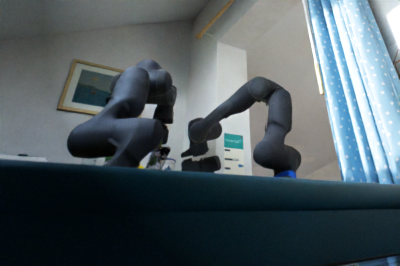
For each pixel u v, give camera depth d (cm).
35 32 187.9
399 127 95.8
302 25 300.8
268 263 41.8
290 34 307.0
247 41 238.9
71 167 33.1
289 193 49.0
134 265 32.5
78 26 205.0
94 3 195.0
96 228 32.1
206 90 218.0
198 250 37.2
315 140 514.7
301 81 373.9
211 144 189.7
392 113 98.4
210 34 239.0
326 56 126.2
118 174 35.4
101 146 97.9
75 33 206.9
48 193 30.6
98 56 208.8
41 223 29.6
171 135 212.6
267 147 135.0
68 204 31.3
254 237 42.4
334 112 111.2
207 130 162.4
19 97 168.8
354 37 122.1
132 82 116.3
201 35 236.1
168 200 37.4
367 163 95.9
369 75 107.1
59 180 31.6
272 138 140.1
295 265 44.1
